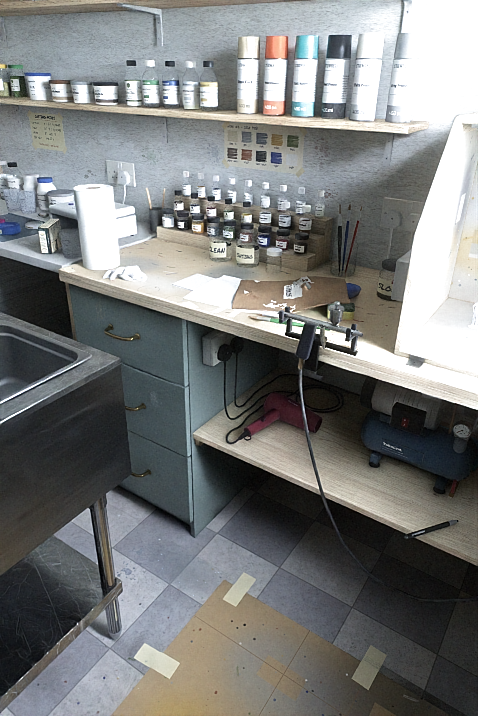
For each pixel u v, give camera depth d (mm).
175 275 1570
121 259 1695
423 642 1507
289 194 1736
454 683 1409
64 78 2093
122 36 1867
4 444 958
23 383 1315
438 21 1329
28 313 2254
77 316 1683
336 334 1230
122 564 1726
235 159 1798
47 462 1057
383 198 1569
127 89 1799
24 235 1915
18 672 1200
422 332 1218
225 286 1479
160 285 1495
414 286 1088
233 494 1986
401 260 1113
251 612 1575
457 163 1097
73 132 2178
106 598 1375
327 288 1410
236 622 1546
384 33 1405
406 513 1341
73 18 1957
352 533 1854
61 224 1940
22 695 1368
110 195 1536
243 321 1288
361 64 1343
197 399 1594
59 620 1311
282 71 1490
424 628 1544
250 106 1573
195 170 1909
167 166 1973
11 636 1275
